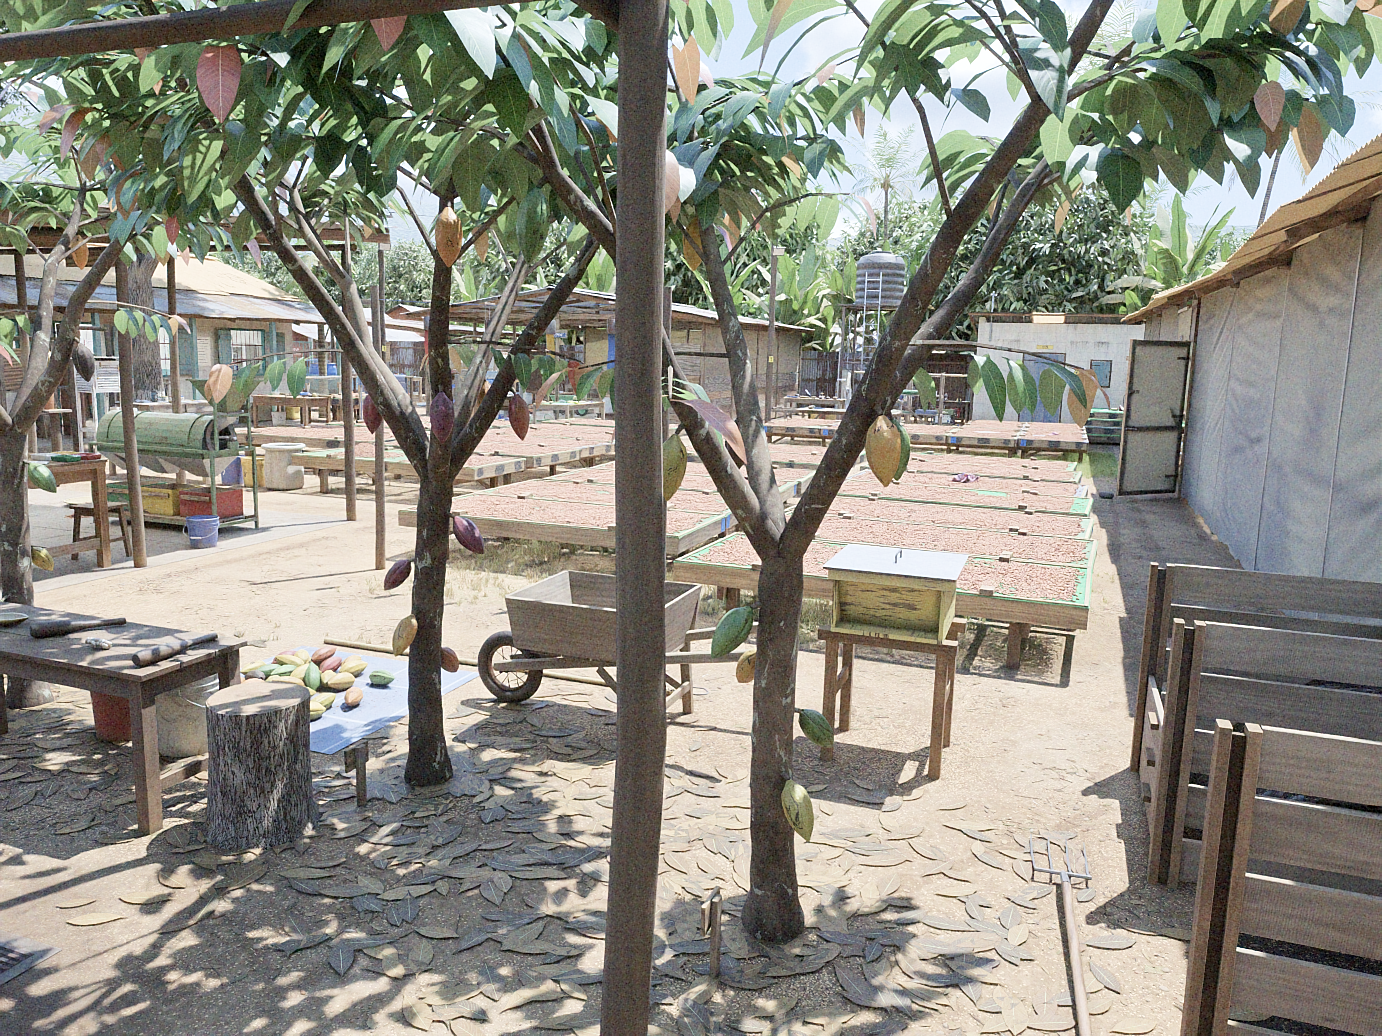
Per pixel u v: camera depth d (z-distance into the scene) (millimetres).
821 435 19466
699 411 2139
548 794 4122
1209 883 2477
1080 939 3179
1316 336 6972
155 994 2800
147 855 3551
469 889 3385
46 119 3285
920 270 2414
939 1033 2721
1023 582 6253
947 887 3481
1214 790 2444
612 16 1495
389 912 3226
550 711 5065
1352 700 3257
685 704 5085
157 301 19039
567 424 18037
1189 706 3414
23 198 5455
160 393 16538
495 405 3941
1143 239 33573
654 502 1567
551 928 3170
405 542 9279
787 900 3138
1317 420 6758
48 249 11273
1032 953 3106
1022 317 25774
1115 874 3600
